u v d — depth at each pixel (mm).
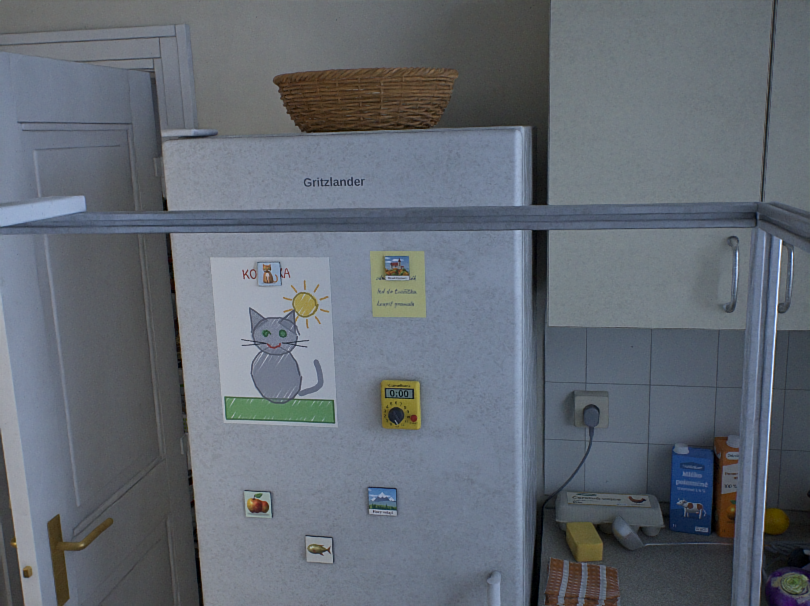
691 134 1498
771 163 1482
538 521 2084
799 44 1433
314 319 1359
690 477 1874
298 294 1355
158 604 2093
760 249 677
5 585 2519
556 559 1759
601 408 1941
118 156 1886
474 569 1398
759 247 677
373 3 1894
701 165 1506
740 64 1458
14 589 2541
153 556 2064
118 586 1897
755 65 1454
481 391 1328
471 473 1361
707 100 1481
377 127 1500
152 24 2009
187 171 1348
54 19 2057
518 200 1255
